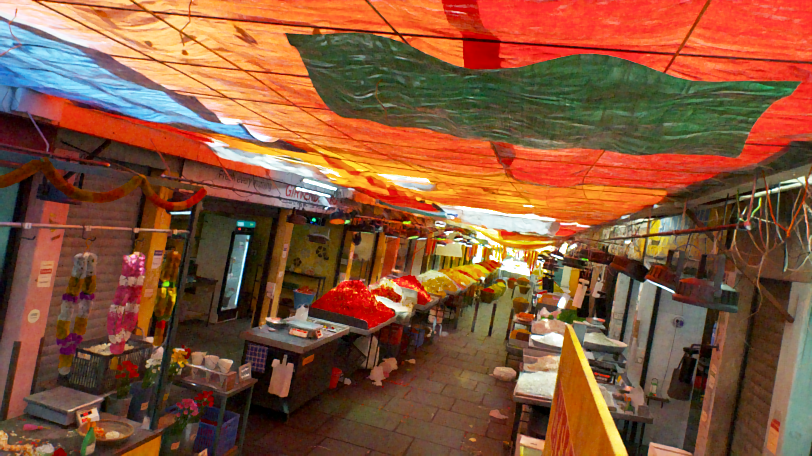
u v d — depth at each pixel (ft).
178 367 15.423
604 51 3.386
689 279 7.543
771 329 12.775
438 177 12.022
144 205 16.912
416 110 4.276
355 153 9.844
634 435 25.225
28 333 13.158
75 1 4.083
